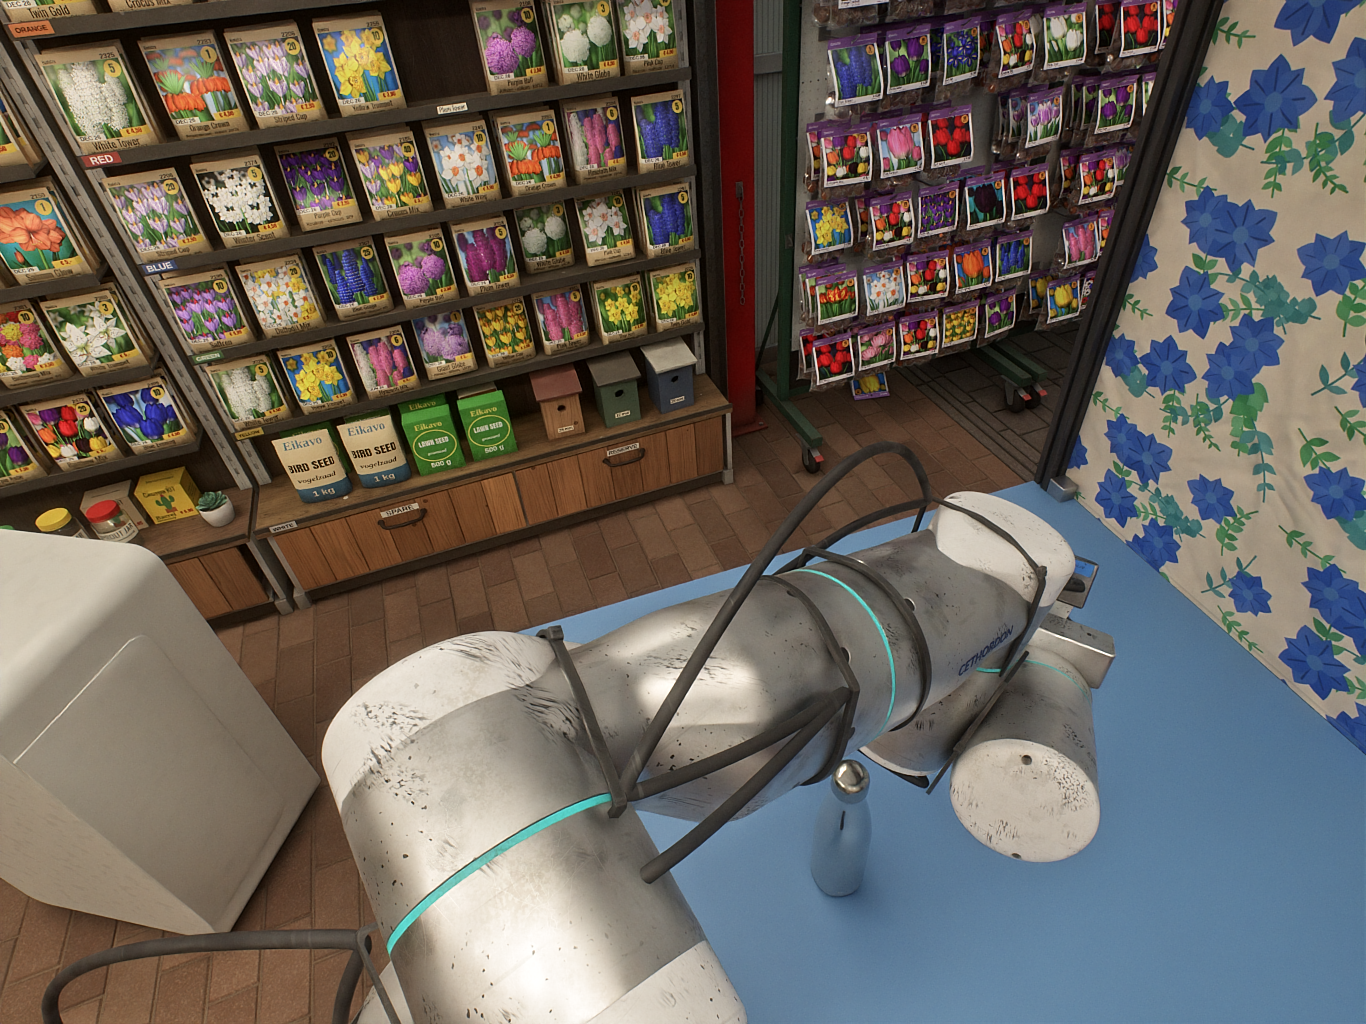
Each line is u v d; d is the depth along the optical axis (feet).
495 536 8.341
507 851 0.835
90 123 5.357
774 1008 2.935
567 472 8.109
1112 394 4.517
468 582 8.111
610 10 6.199
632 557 8.266
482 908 0.805
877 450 1.273
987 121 8.165
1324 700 3.720
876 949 3.072
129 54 5.540
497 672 0.982
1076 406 4.688
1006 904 3.174
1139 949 3.021
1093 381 4.598
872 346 8.712
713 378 9.282
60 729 4.057
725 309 8.486
